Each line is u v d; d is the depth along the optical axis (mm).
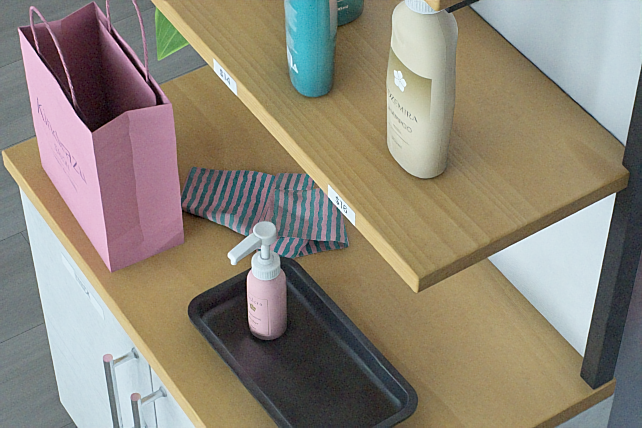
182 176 1759
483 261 1676
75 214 1707
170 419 1675
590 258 1500
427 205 1324
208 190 1742
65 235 1699
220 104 1839
